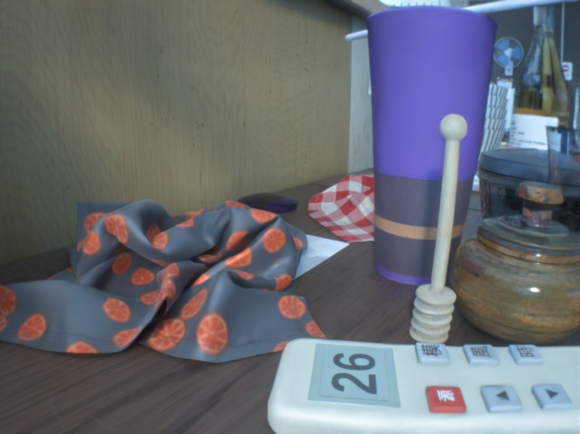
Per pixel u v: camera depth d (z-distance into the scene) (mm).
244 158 483
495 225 182
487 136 721
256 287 211
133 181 362
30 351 164
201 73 402
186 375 158
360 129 724
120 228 214
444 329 178
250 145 487
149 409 136
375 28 216
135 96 345
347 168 708
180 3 359
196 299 198
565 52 4127
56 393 139
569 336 159
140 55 339
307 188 557
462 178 222
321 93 595
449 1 950
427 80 202
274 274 231
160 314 192
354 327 198
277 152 534
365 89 714
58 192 303
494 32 200
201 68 401
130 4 317
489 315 166
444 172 164
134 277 243
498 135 729
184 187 415
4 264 266
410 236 237
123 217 213
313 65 564
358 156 736
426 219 230
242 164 482
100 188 335
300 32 524
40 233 296
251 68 461
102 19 299
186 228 224
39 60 265
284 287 227
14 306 187
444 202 166
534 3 156
